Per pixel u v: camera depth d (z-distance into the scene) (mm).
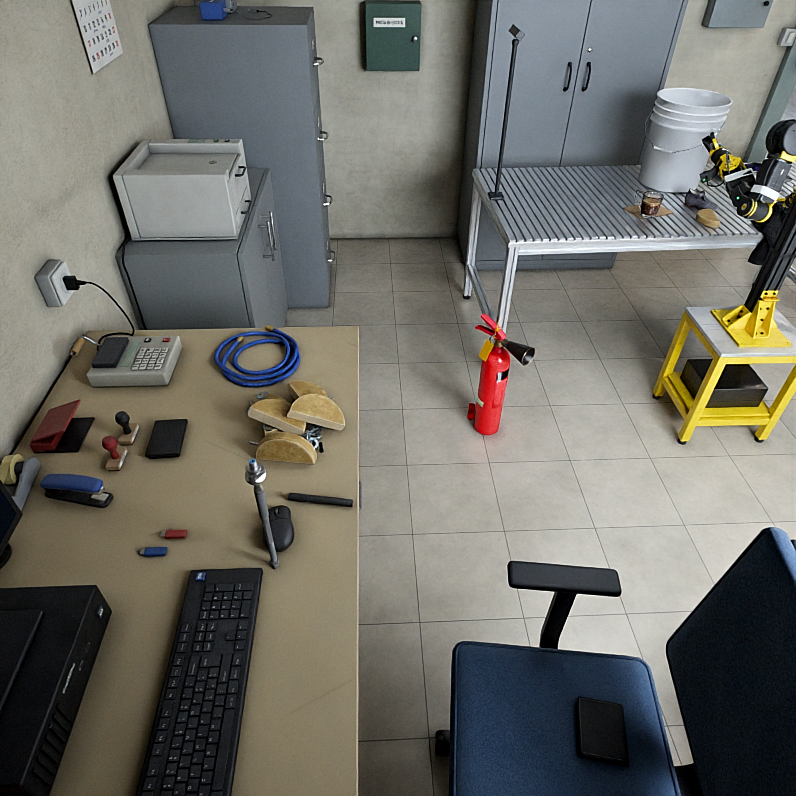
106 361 1521
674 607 1882
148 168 2019
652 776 1119
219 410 1473
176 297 2067
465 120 3385
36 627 937
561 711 1200
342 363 1623
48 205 1556
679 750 1570
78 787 857
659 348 2944
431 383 2717
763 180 1824
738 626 970
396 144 3454
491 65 2800
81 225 1733
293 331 1737
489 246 3420
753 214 1858
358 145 3447
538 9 2658
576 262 3518
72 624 951
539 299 3282
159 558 1149
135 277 2008
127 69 2096
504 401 2627
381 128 3391
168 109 2505
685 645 1116
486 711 1203
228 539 1184
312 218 2856
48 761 847
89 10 1800
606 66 2826
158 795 836
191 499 1259
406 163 3529
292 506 1248
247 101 2500
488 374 2258
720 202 2573
